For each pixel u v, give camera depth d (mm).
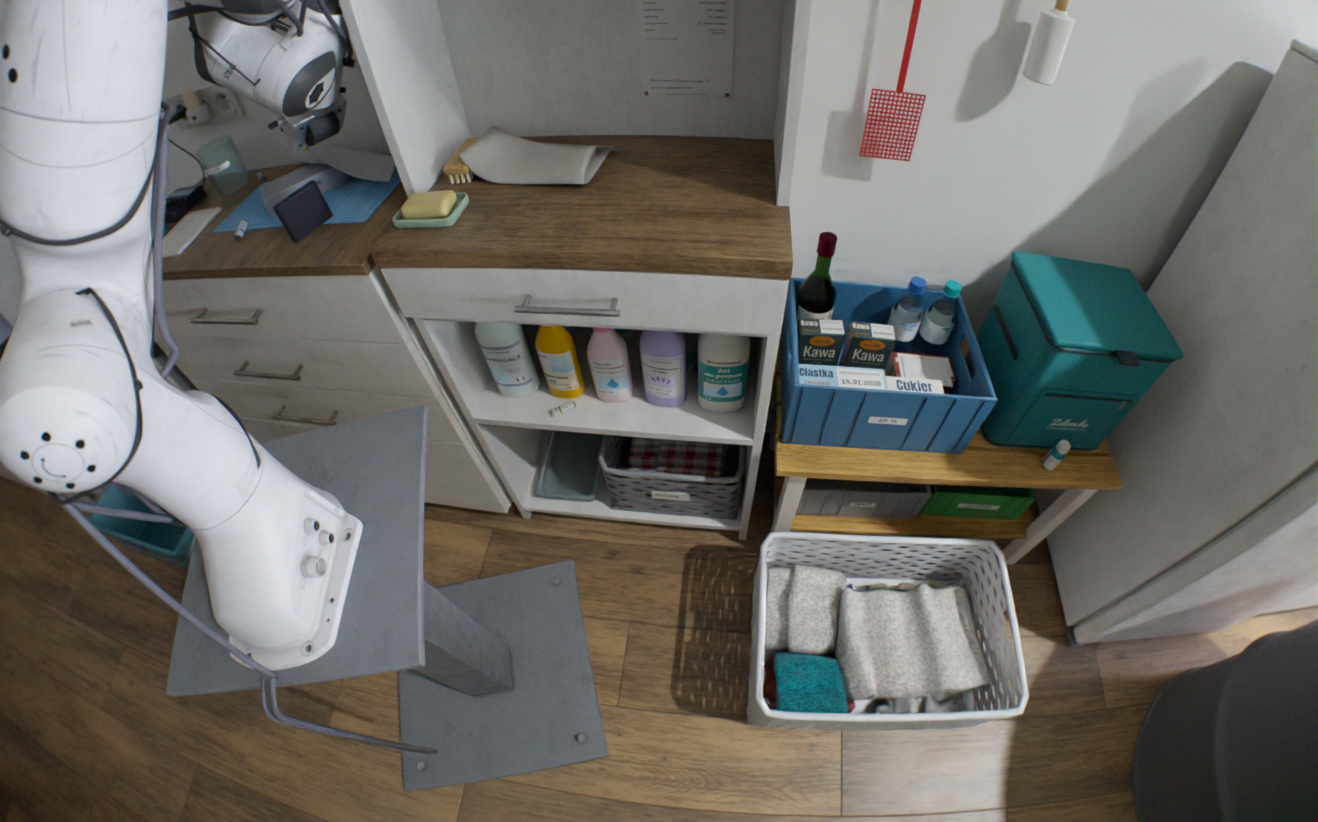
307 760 958
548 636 1175
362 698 1065
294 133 675
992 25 676
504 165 823
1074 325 771
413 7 659
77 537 1255
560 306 749
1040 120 776
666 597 1251
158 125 270
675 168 807
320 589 492
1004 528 1186
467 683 981
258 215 824
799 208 984
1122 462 1006
